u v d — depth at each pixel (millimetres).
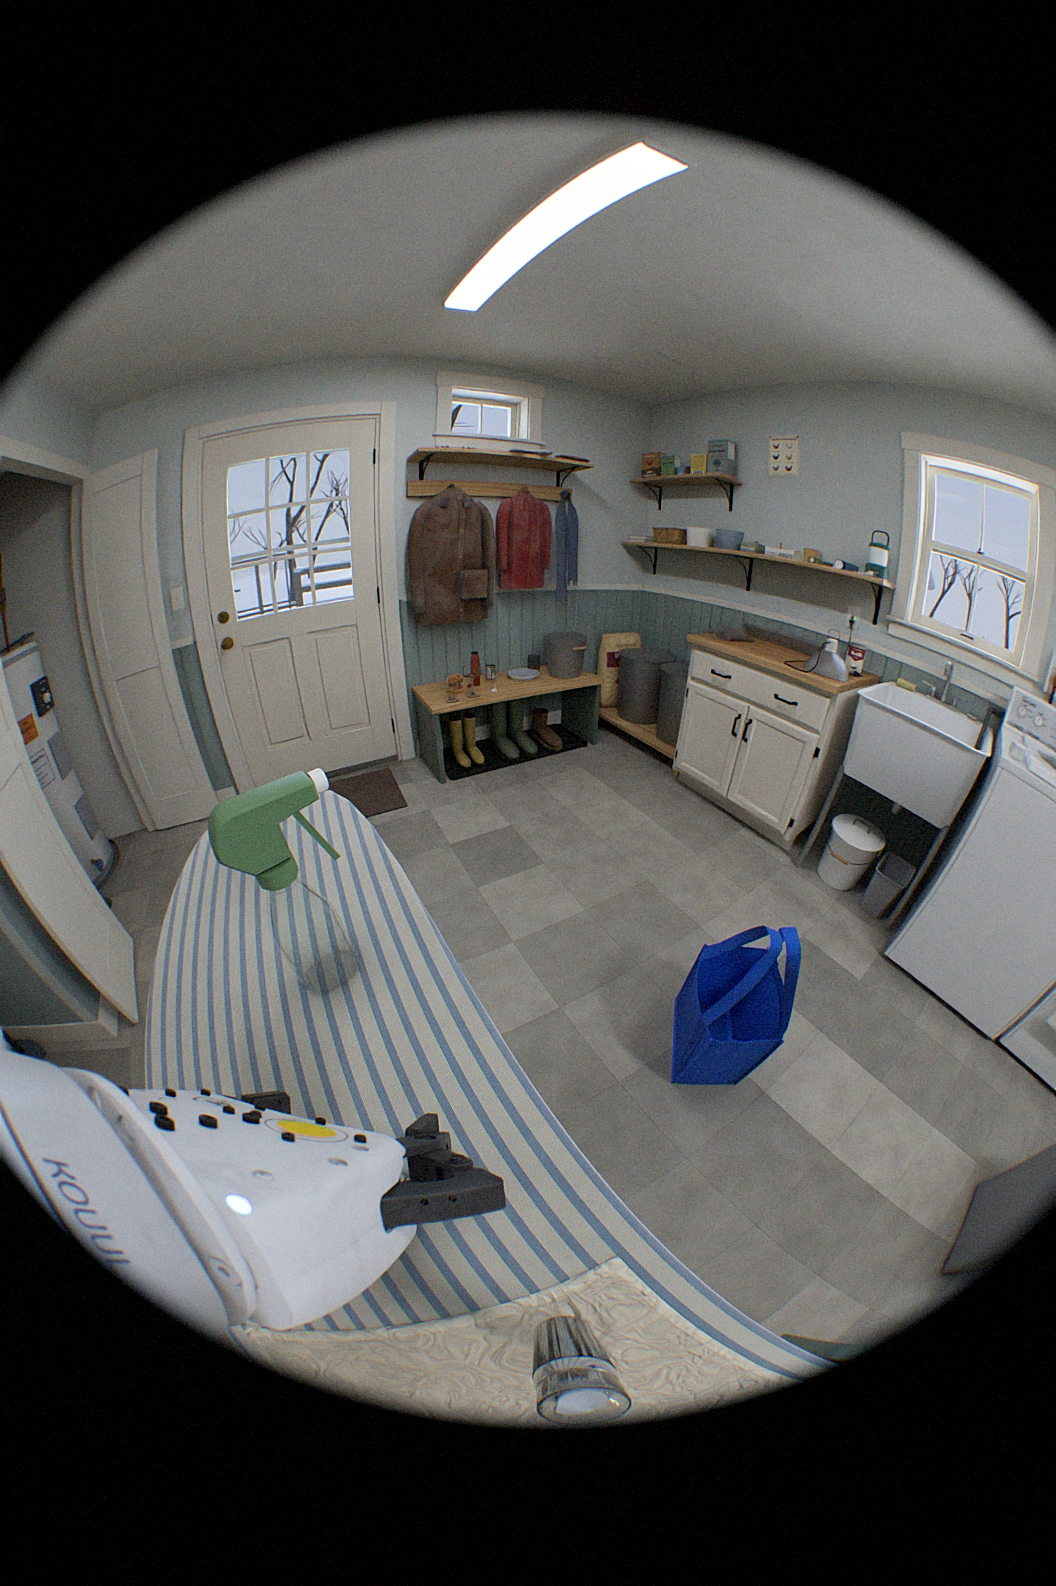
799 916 1422
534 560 2186
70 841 1072
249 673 1785
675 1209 560
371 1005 318
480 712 2634
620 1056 989
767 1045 726
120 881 1307
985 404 483
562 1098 876
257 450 1250
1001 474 642
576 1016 1113
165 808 1665
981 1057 641
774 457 1607
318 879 453
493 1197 82
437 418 1604
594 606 2699
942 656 1258
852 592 1569
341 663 2040
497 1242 143
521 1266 125
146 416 758
